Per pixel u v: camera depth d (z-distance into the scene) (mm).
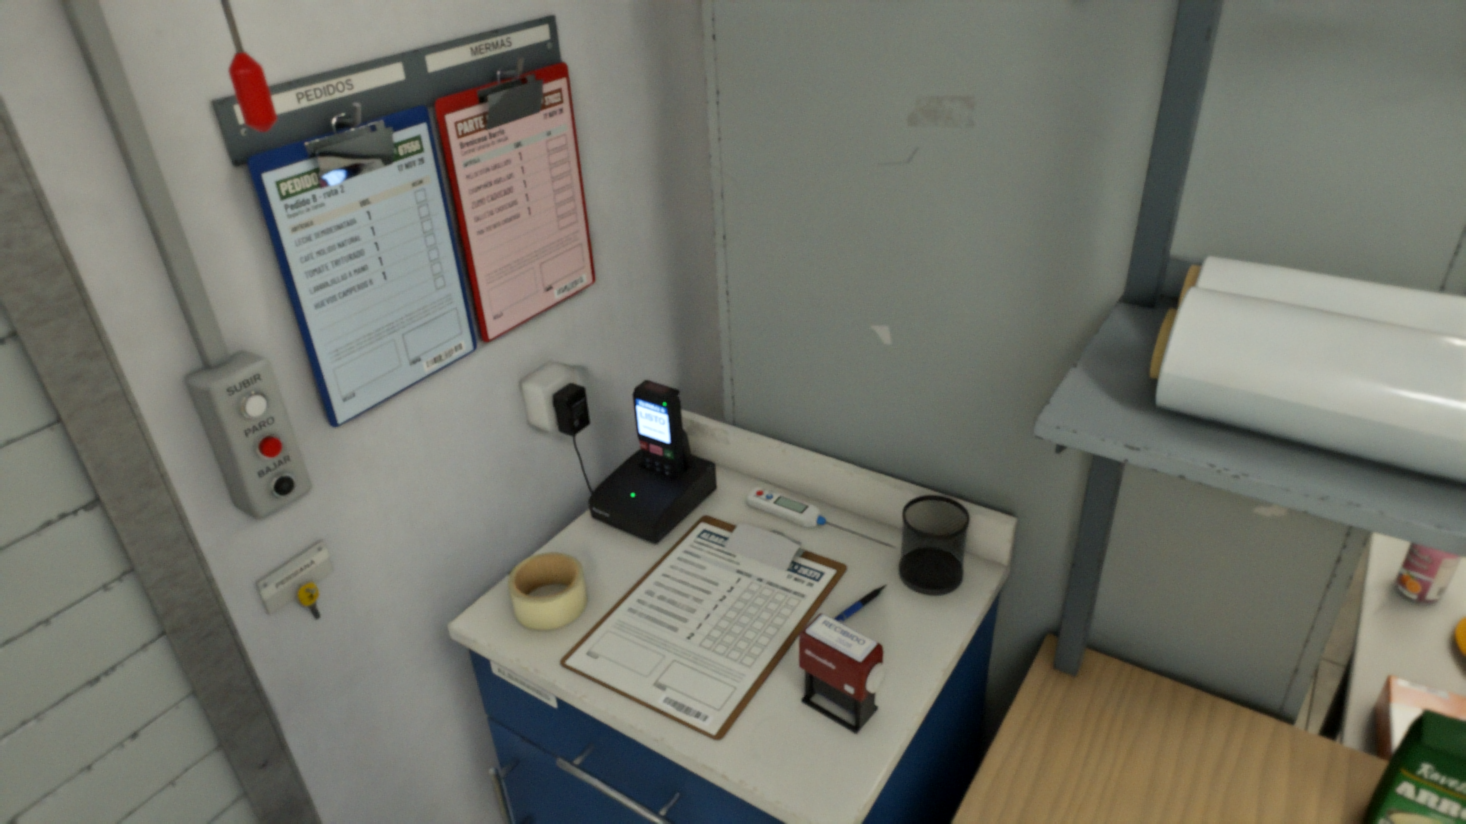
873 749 1000
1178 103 828
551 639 1155
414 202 1108
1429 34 800
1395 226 877
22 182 696
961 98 1048
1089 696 1171
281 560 1111
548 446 1466
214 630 926
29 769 825
